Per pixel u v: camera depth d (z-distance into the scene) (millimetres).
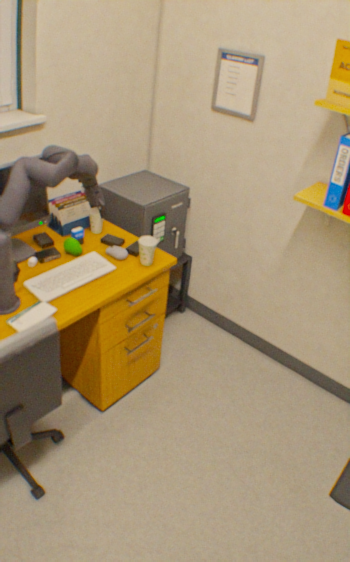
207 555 1469
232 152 2125
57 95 1818
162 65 2184
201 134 2206
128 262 1832
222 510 1648
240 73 1901
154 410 2082
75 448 1840
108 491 1677
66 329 1901
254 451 1920
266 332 2435
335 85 1386
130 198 2100
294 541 1530
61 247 1881
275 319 2355
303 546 1509
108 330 1744
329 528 1579
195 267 2620
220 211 2326
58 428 1920
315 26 1572
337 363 2175
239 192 2194
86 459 1799
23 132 1770
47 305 1514
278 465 1859
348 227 1859
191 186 2394
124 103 2167
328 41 1566
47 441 1849
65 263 1777
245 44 1823
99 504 1619
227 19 1822
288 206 2032
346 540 1525
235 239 2332
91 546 1454
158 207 2131
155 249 1944
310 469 1844
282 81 1787
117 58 1981
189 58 2056
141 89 2214
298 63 1700
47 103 1797
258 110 1930
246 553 1482
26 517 1514
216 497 1701
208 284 2602
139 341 1985
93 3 1705
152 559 1437
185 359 2408
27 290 1596
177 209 2272
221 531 1564
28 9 1547
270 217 2127
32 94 1744
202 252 2534
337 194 1552
